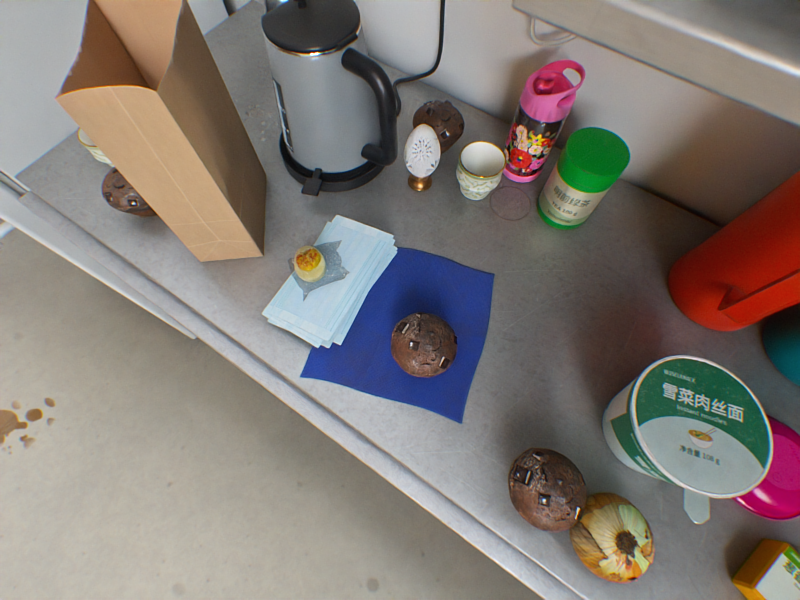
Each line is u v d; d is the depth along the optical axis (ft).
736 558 1.487
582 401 1.705
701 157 1.907
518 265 1.958
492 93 2.298
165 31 1.429
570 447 1.632
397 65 2.541
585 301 1.887
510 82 2.179
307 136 1.851
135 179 1.420
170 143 1.309
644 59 0.497
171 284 1.898
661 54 0.482
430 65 2.395
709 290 1.683
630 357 1.783
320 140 1.856
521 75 2.111
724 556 1.489
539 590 1.518
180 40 1.241
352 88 1.699
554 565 1.472
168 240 1.991
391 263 1.948
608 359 1.778
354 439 1.722
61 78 2.230
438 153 1.908
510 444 1.634
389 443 1.631
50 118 2.286
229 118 1.619
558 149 2.248
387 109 1.612
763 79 0.445
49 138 2.334
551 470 1.388
